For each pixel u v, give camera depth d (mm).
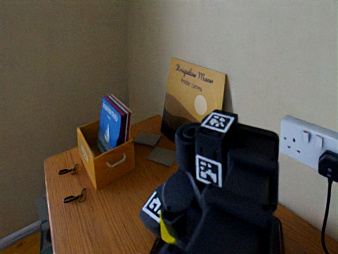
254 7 498
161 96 861
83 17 1007
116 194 453
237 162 160
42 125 848
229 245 94
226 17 569
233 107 548
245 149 179
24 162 781
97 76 1048
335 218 344
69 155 581
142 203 433
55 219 370
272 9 460
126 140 543
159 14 867
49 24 893
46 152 849
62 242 325
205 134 184
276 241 312
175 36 771
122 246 331
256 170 150
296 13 417
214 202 118
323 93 375
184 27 725
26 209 760
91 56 1030
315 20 388
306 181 392
